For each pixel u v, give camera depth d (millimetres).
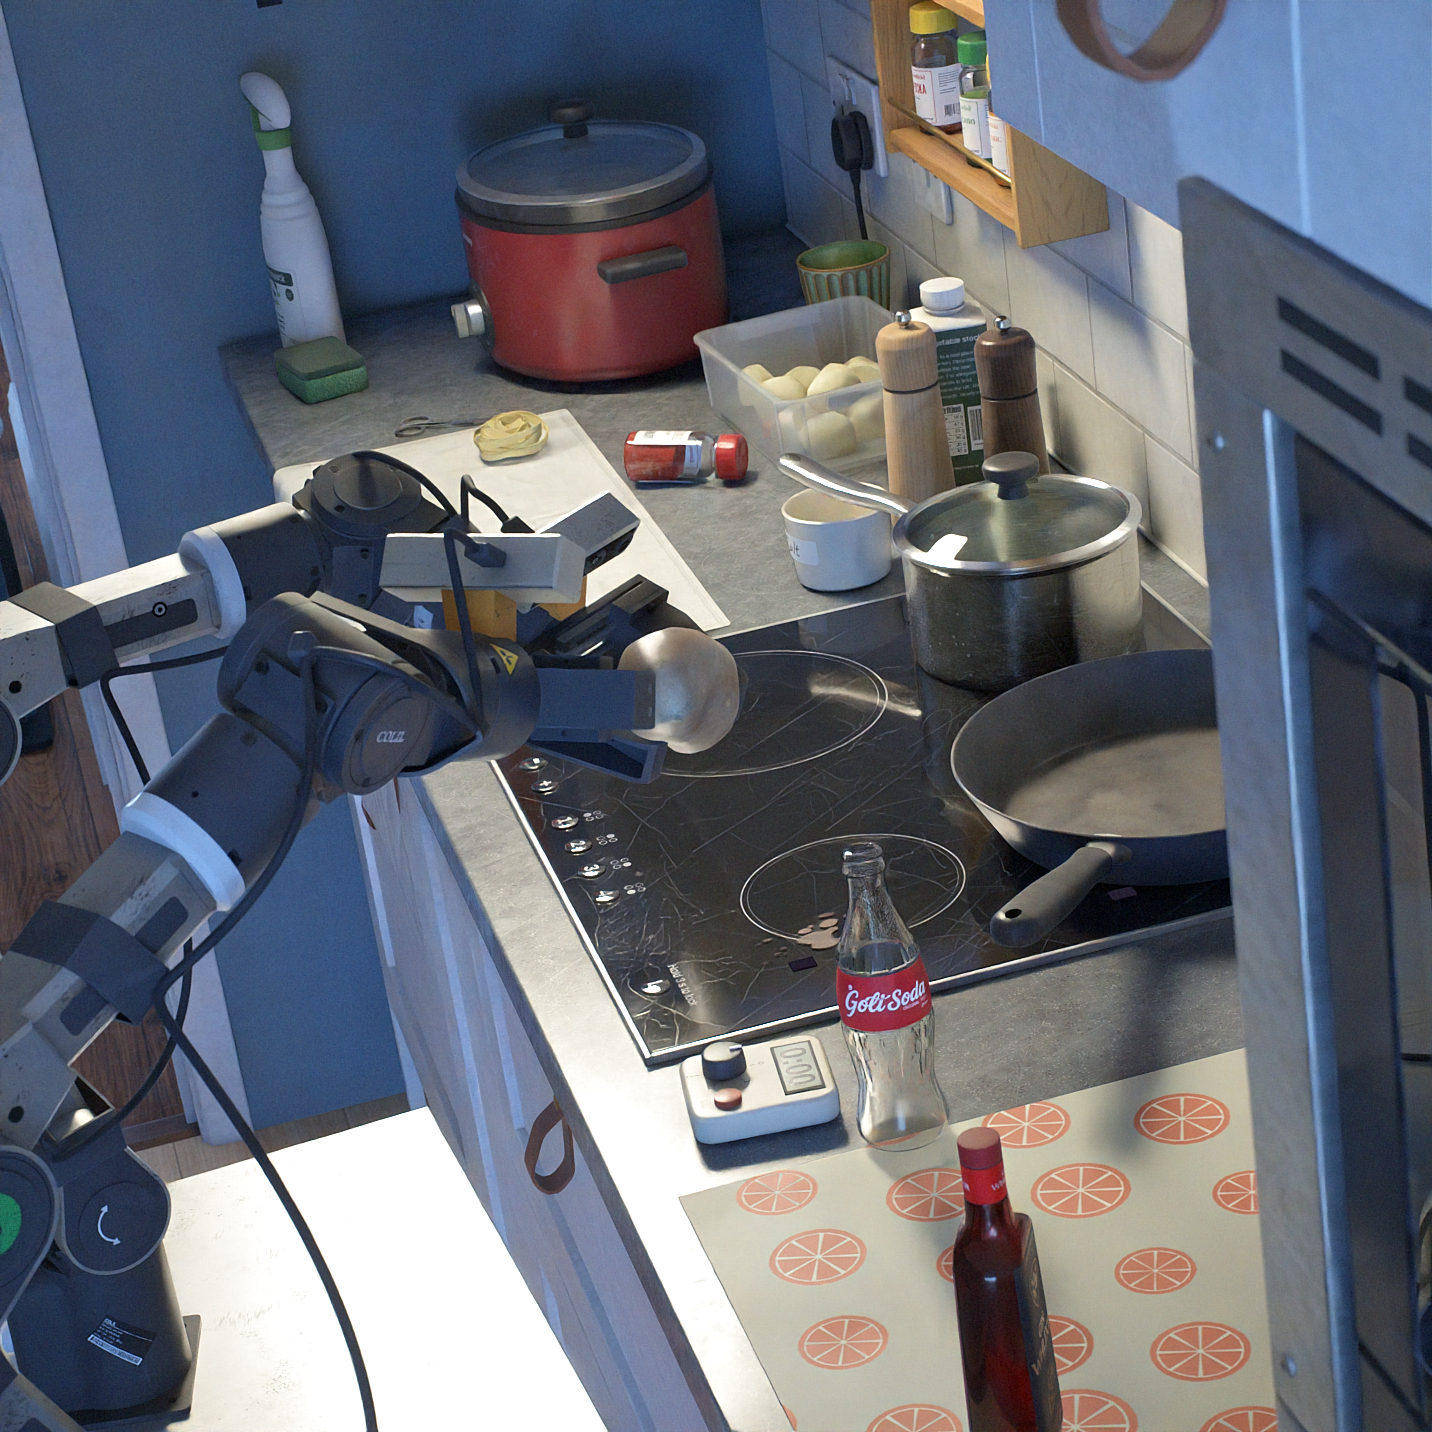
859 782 2302
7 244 3367
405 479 1786
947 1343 1710
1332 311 710
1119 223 2551
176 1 3334
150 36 3340
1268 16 709
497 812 2350
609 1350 2433
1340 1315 862
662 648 1605
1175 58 721
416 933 3300
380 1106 3823
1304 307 725
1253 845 834
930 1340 1714
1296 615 783
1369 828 768
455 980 2989
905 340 2649
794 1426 1665
